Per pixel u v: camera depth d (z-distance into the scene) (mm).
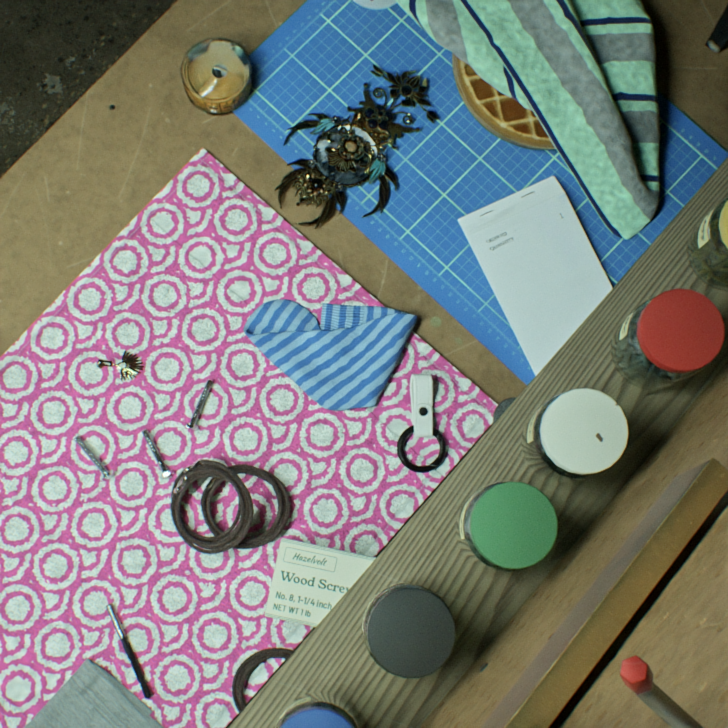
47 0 2073
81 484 1033
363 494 1038
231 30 1113
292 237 1076
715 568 484
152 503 1032
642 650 485
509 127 1059
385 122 1088
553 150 1097
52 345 1054
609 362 869
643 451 859
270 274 1070
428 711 824
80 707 992
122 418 1044
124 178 1086
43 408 1044
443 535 845
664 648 460
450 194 1088
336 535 1031
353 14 1116
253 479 1037
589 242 1083
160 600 1018
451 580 840
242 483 1001
